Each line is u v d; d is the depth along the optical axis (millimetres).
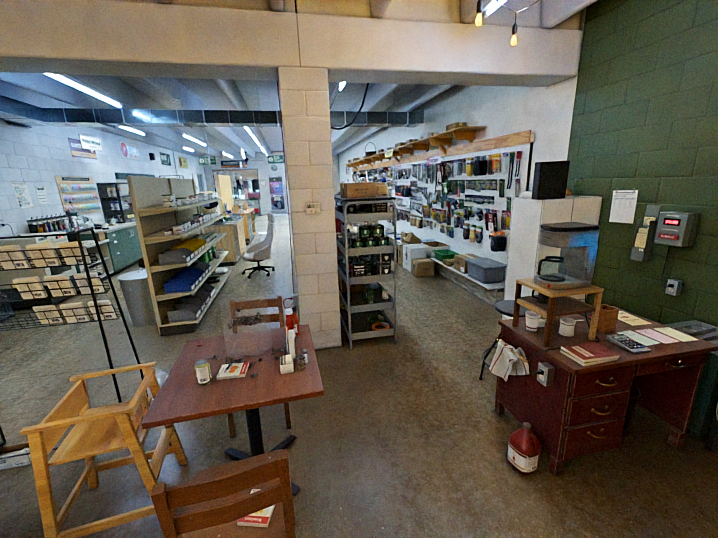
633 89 2745
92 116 5292
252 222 10485
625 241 2912
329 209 3059
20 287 1919
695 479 1848
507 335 2193
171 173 12072
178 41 2511
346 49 2763
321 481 1902
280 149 16304
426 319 4023
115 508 1790
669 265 2590
